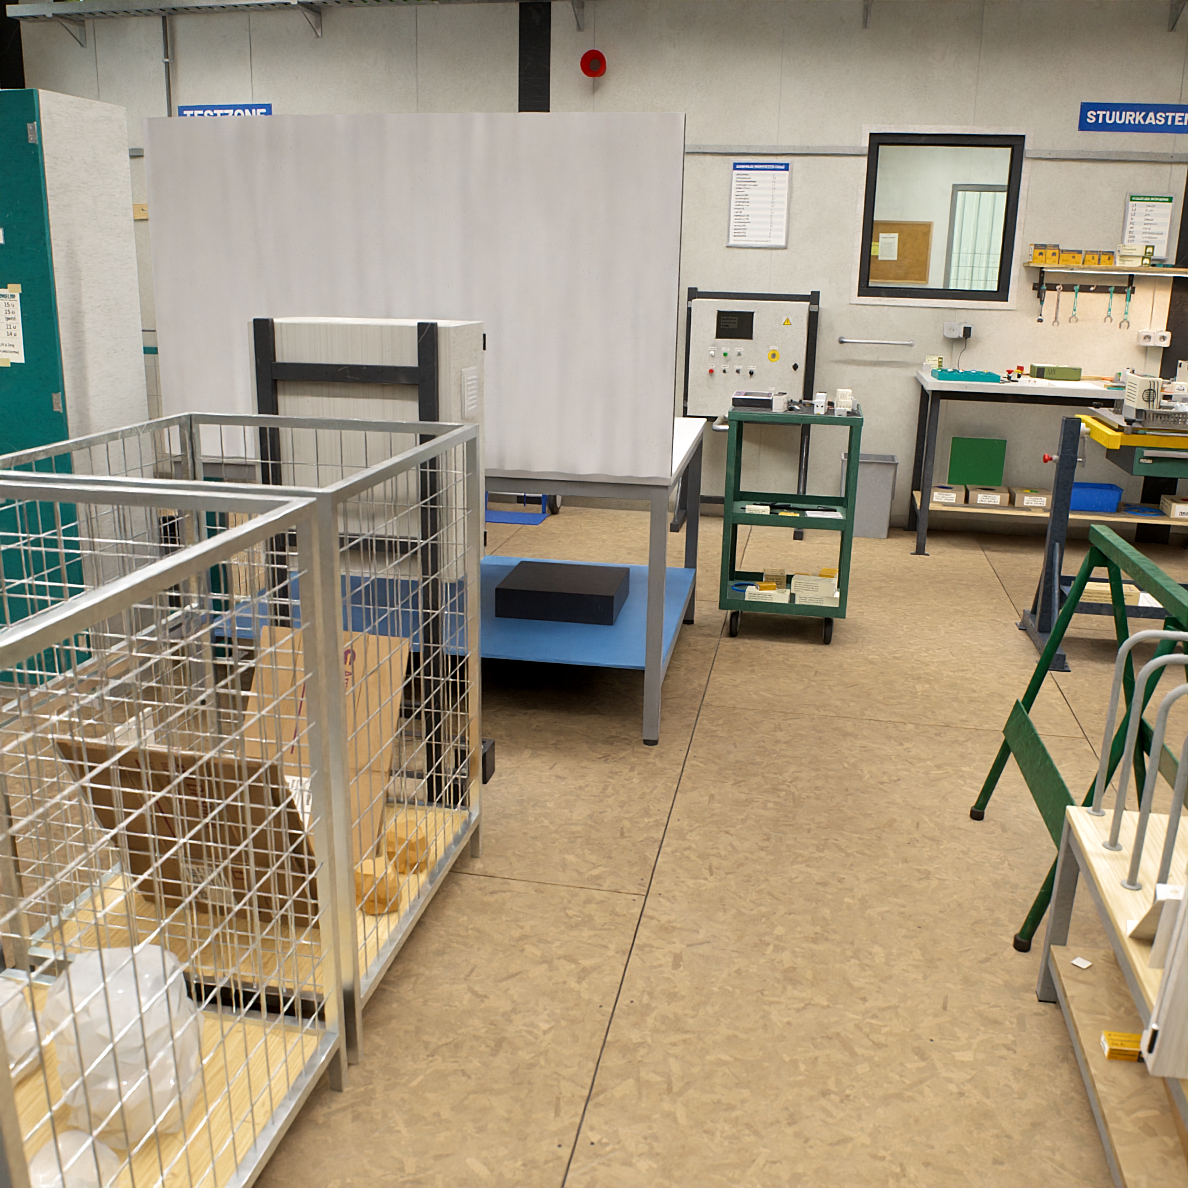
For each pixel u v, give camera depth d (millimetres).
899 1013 2215
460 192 3067
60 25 6561
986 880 2709
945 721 3669
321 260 3182
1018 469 6216
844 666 4160
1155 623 4748
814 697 3855
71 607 1148
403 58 6244
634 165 2965
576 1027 2160
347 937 1966
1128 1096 1792
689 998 2253
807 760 3361
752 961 2378
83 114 3289
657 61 5998
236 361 3306
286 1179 1774
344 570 2641
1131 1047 1871
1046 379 5771
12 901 2097
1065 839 2151
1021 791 3180
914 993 2278
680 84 6008
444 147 3037
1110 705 2073
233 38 6391
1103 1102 1779
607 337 3105
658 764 3315
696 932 2480
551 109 6170
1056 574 4237
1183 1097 1430
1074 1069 2056
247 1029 1956
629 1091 1992
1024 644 4445
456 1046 2098
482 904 2572
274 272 3220
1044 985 2240
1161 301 5840
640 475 3181
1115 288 5863
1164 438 3890
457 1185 1774
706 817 3002
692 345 5987
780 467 6468
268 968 2130
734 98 5976
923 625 4658
